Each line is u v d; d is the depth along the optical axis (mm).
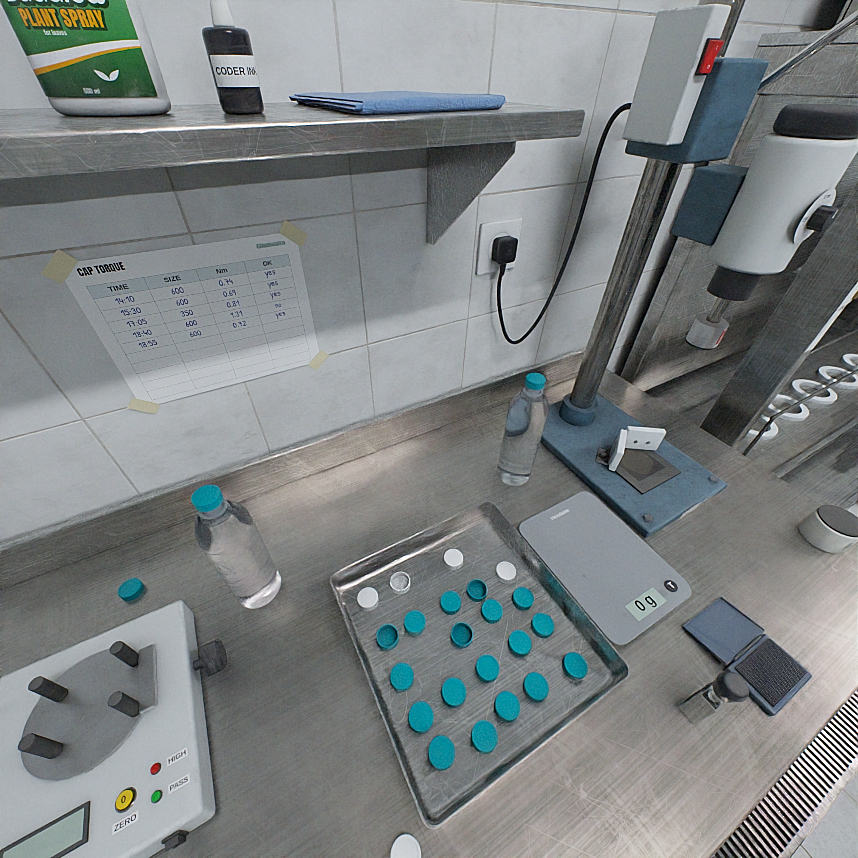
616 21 558
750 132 722
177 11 364
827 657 536
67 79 279
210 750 459
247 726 476
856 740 1116
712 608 582
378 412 789
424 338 732
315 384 678
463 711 485
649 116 490
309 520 693
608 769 449
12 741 423
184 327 522
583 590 585
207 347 552
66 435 534
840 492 967
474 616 570
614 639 535
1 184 374
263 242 508
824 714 489
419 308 687
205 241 479
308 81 437
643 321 999
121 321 484
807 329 722
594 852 401
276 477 728
